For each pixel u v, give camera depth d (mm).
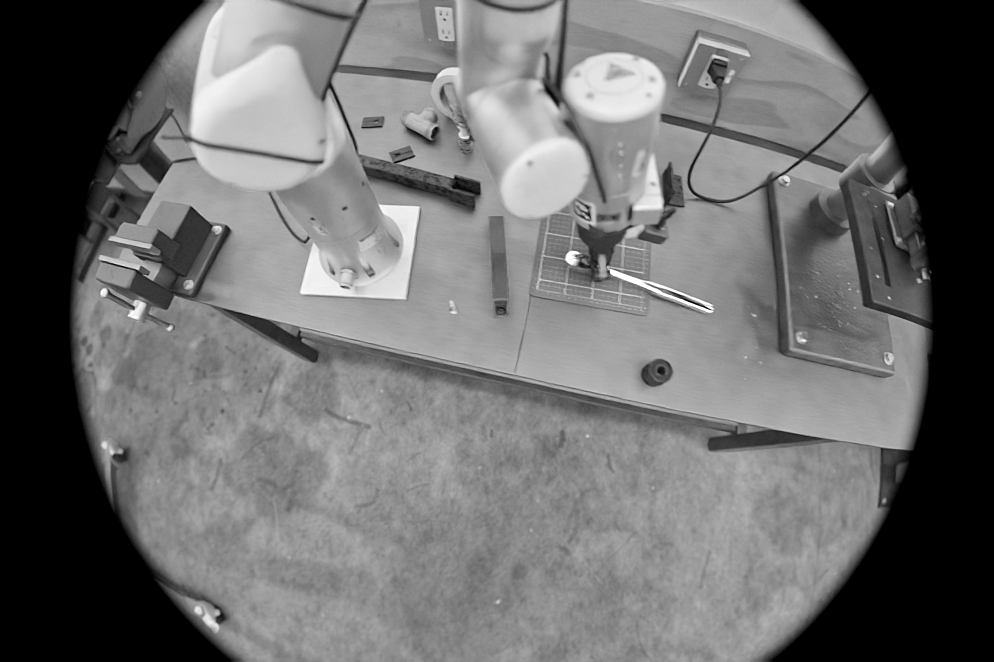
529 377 624
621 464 1419
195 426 1434
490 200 748
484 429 1459
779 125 784
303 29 247
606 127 348
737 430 1272
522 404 1495
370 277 663
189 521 1301
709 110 806
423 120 778
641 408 1298
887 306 463
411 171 732
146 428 1420
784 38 617
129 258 697
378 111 835
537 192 386
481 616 1229
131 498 1309
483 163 782
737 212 751
